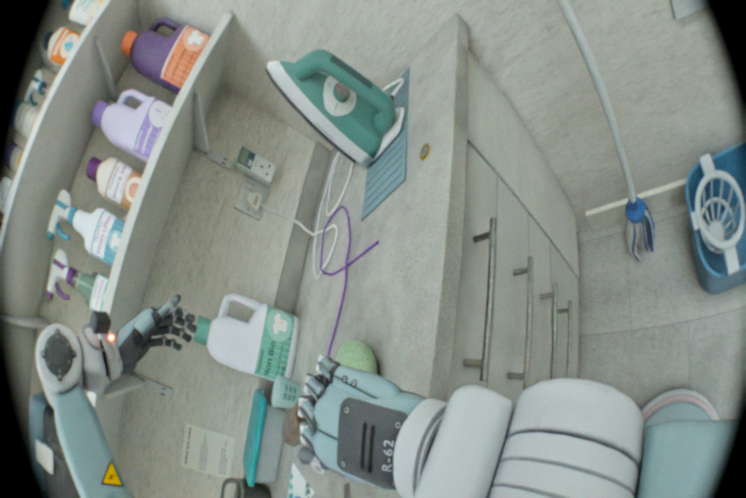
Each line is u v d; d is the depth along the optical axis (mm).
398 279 409
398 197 475
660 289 638
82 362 164
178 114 469
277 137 875
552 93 565
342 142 562
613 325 768
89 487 118
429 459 99
